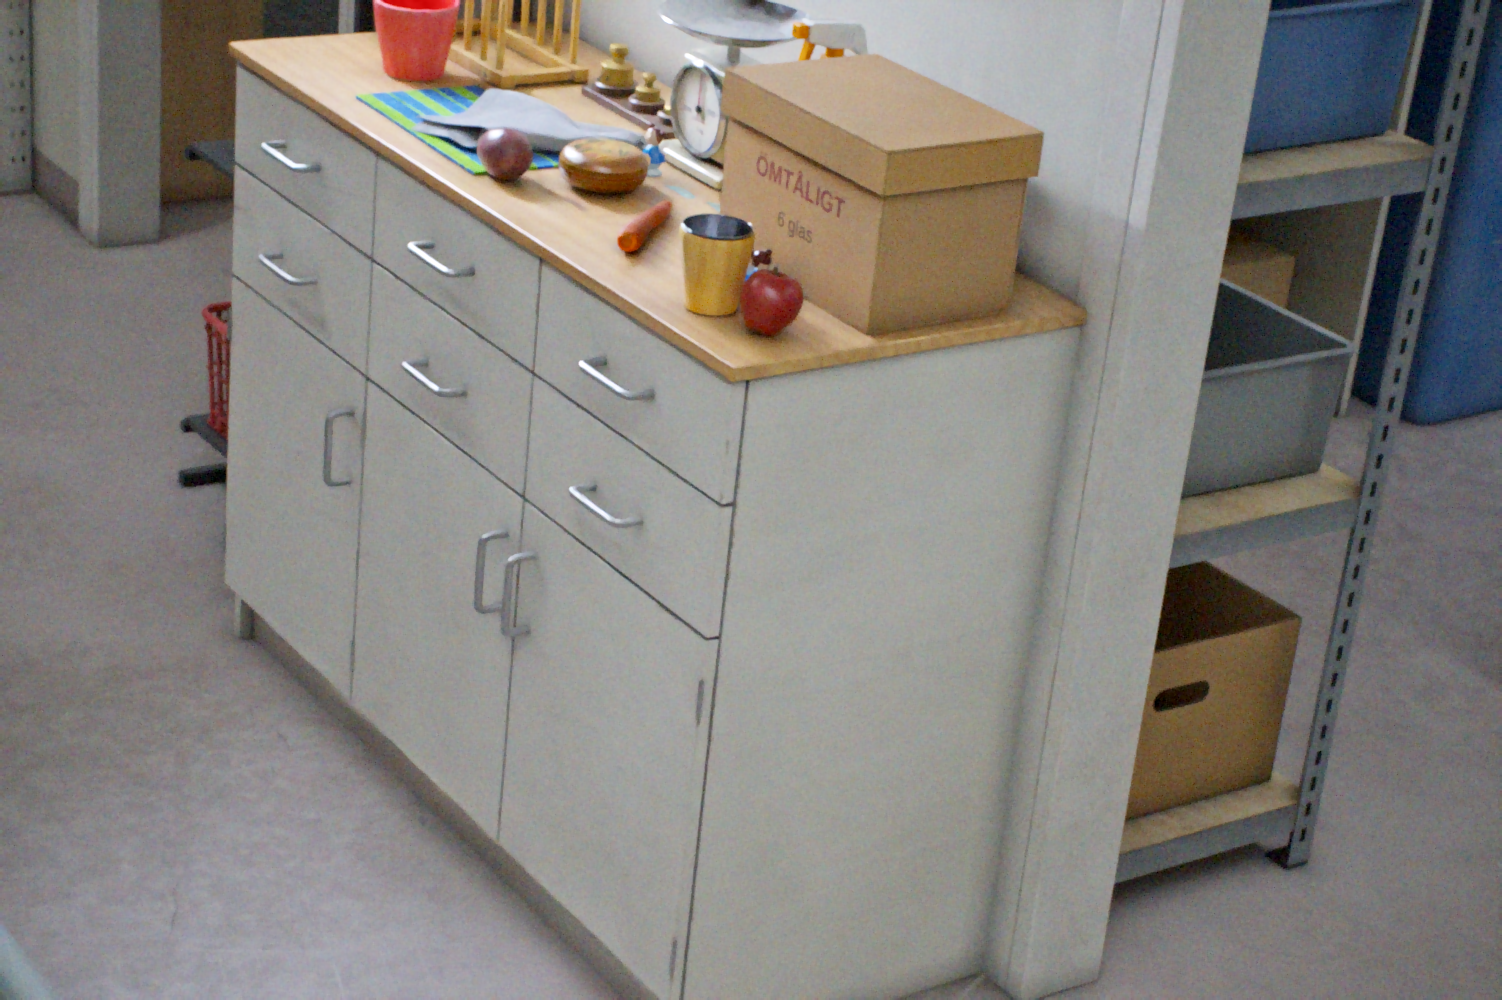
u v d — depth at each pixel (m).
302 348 3.763
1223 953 3.633
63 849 3.589
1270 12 3.291
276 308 3.814
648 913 3.251
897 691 3.256
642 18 3.847
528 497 3.331
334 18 7.108
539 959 3.467
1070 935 3.482
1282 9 3.309
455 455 3.463
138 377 4.956
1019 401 3.184
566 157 3.366
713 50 3.481
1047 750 3.358
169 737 3.860
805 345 2.996
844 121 3.026
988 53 3.270
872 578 3.163
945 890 3.437
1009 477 3.223
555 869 3.416
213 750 3.840
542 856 3.438
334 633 3.819
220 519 4.481
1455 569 4.772
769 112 3.109
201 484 4.590
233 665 4.058
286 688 4.012
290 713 3.949
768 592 3.082
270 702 3.972
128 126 5.437
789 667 3.144
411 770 3.782
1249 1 3.035
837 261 3.061
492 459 3.388
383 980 3.397
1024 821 3.415
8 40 5.601
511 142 3.352
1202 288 3.168
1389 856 3.896
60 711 3.896
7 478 4.540
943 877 3.426
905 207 3.001
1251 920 3.711
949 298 3.088
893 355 3.040
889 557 3.165
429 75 3.709
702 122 3.454
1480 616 4.616
